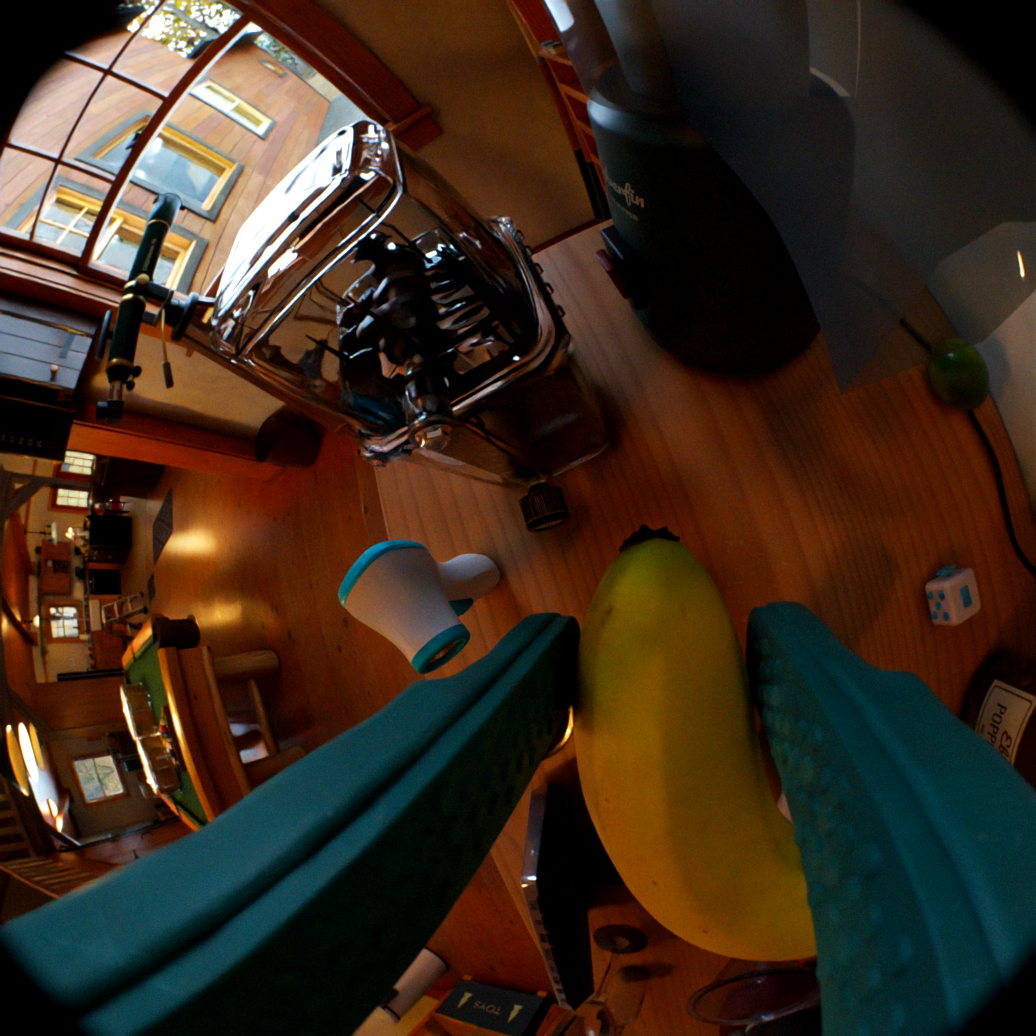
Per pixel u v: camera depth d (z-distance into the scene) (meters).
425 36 0.332
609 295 0.282
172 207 0.470
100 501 2.905
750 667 0.059
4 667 1.255
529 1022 0.844
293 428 1.680
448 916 1.361
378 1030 0.868
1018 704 0.076
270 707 1.986
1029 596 0.110
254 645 2.070
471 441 0.146
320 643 1.746
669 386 0.260
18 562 2.654
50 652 3.415
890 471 0.186
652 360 0.266
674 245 0.141
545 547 0.294
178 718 1.036
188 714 1.082
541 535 0.296
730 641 0.052
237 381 1.343
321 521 1.778
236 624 2.200
